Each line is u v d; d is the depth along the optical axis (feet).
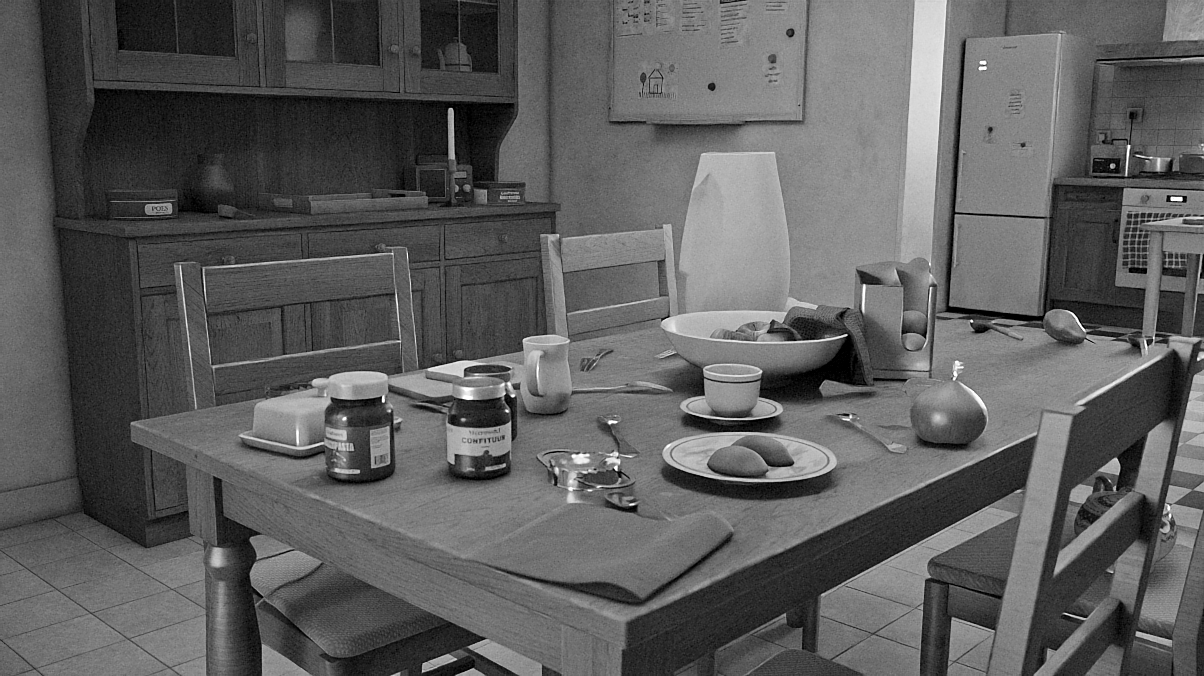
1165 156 23.094
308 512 3.980
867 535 4.275
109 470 10.593
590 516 3.684
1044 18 24.438
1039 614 2.898
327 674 5.054
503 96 13.385
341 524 3.840
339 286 6.373
